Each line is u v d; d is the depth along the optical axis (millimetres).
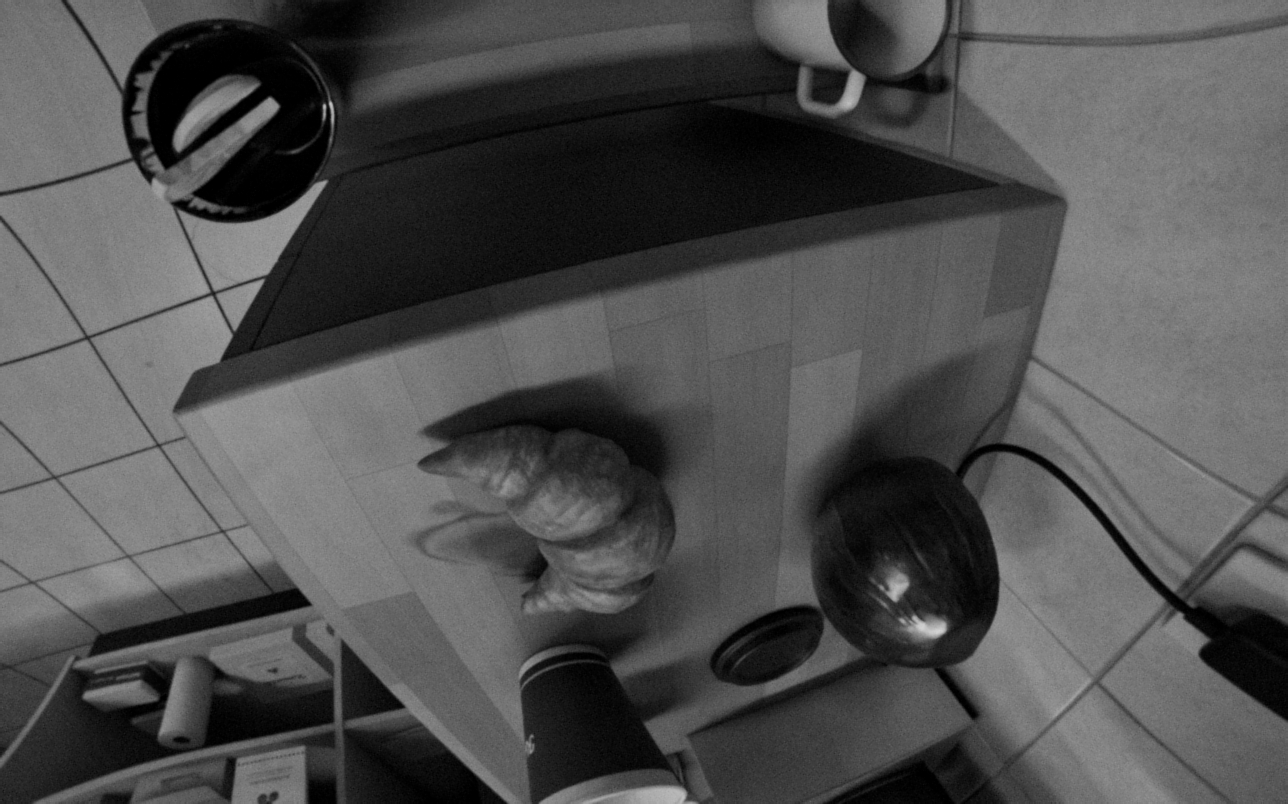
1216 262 220
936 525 273
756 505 341
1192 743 289
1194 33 205
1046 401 346
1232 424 231
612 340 250
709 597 384
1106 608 328
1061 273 306
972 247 278
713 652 432
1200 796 294
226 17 249
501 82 316
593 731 308
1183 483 261
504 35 300
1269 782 263
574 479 233
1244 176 202
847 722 505
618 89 337
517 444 238
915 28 297
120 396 1047
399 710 1121
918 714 497
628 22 314
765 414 301
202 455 223
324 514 258
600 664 362
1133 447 287
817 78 363
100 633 1376
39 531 1146
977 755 503
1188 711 286
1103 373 297
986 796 499
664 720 484
